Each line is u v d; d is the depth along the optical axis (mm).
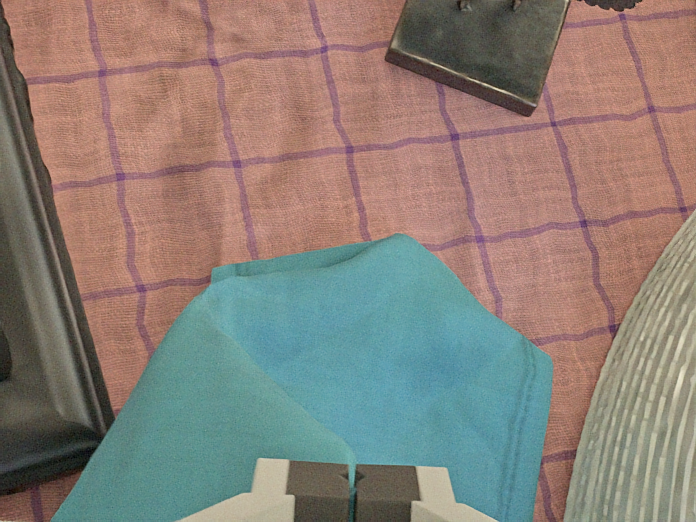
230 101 309
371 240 303
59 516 246
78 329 269
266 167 305
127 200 295
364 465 182
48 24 307
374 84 318
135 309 287
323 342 280
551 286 308
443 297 287
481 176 315
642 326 296
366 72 319
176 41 312
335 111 314
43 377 257
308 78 315
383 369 283
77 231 290
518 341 293
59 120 299
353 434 279
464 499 284
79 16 310
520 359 292
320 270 283
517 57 319
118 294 287
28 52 304
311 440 201
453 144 316
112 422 266
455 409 287
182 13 315
